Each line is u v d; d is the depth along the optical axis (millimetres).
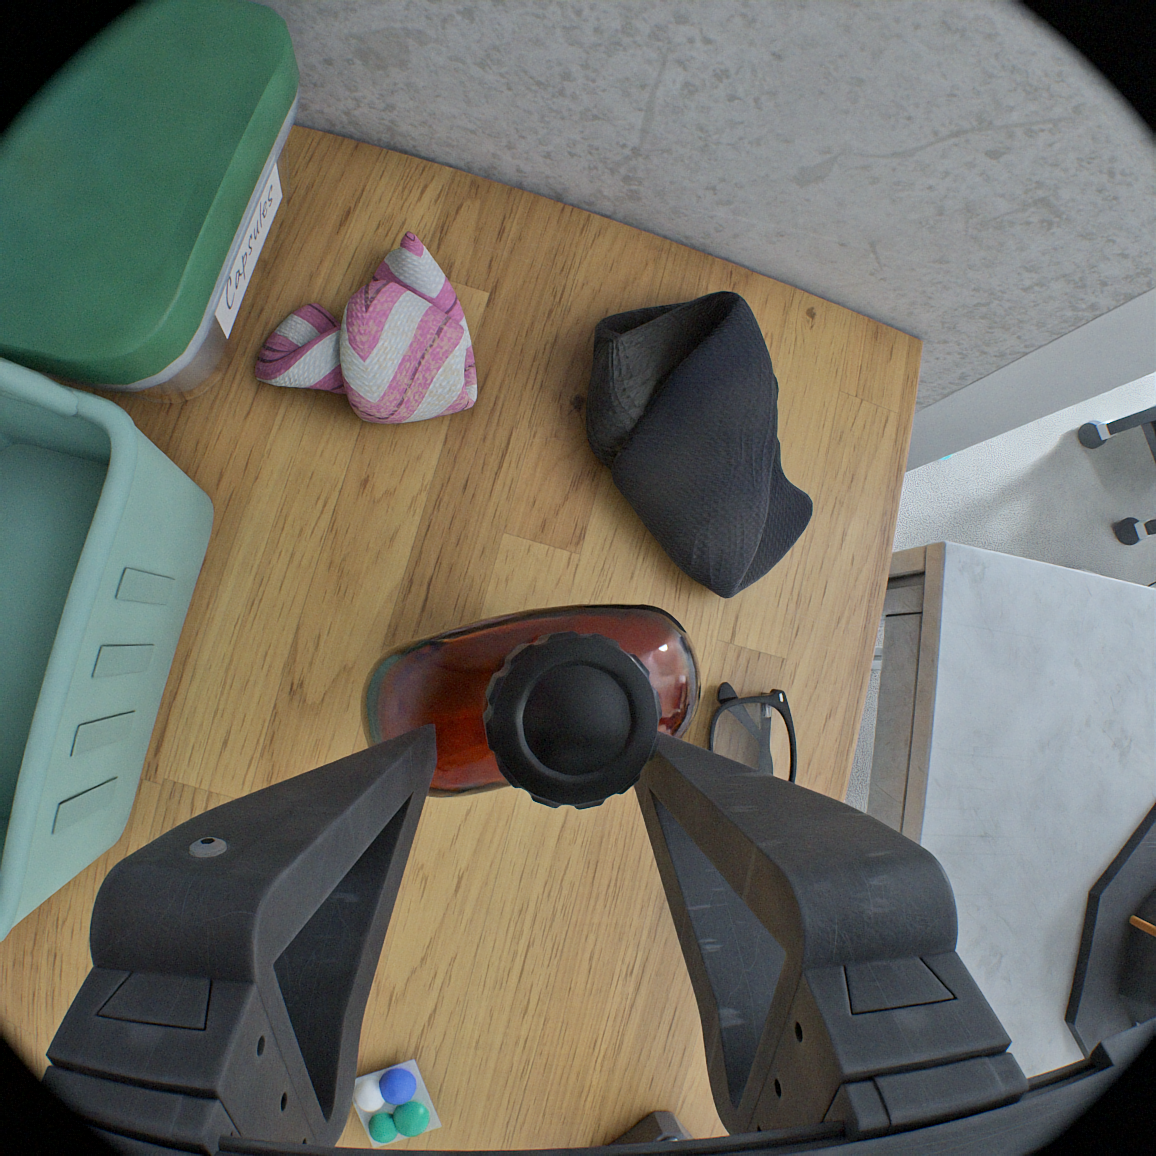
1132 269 274
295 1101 69
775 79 244
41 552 282
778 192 306
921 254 318
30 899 198
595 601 331
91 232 215
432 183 338
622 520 338
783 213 319
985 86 215
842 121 254
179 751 288
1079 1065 55
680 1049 315
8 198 209
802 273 361
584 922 314
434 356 285
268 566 304
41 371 226
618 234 354
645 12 228
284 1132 65
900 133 251
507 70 271
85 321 212
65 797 212
